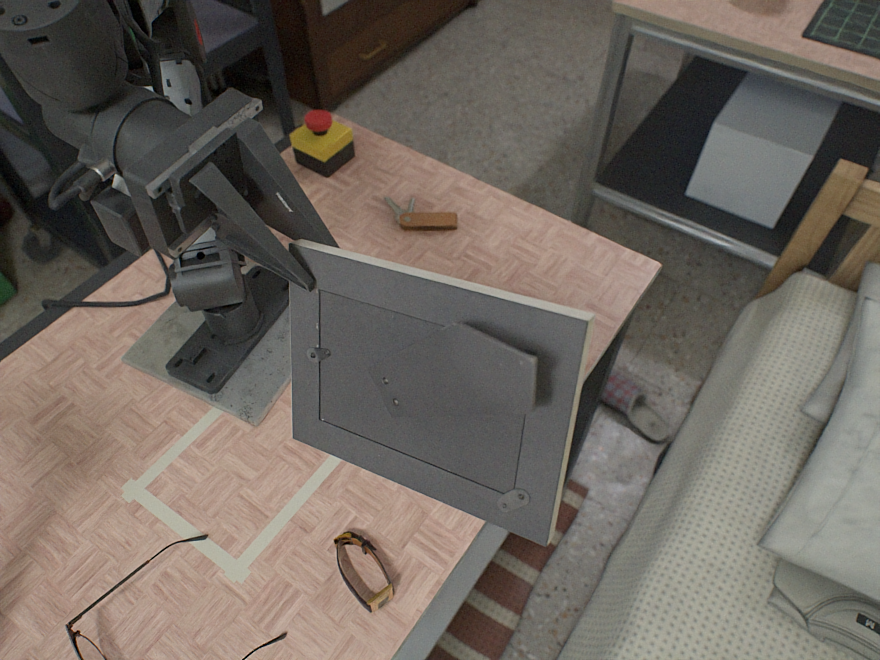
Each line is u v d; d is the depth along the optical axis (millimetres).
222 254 677
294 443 722
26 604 622
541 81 2681
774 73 1452
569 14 3008
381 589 627
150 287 862
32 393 764
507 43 2859
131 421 741
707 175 1825
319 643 599
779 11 1504
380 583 631
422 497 683
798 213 1860
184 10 652
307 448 719
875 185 1112
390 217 939
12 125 1419
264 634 604
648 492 1152
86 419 743
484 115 2543
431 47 2845
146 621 612
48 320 834
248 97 419
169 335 800
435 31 2925
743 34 1445
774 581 878
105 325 824
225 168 404
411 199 953
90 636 604
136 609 618
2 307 1975
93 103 389
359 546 649
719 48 1483
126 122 402
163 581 633
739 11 1506
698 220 1846
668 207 1879
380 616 613
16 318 1948
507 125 2503
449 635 1403
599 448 1677
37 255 2053
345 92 2470
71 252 2112
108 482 696
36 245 2034
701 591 888
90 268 2069
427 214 927
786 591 869
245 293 741
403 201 960
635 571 974
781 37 1436
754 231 1818
